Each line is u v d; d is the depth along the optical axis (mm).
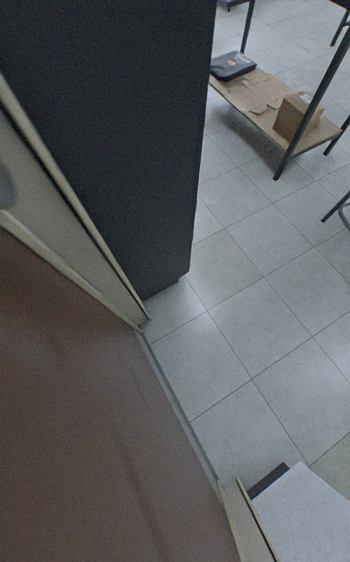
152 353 1032
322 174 1456
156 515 228
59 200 289
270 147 1560
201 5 273
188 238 785
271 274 1182
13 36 217
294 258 1218
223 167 1489
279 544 573
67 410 177
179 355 1027
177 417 760
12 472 107
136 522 186
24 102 261
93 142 341
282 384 976
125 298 694
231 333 1064
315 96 994
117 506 173
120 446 233
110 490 175
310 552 514
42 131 294
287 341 1047
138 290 946
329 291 1142
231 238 1271
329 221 1311
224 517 606
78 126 312
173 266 929
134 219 544
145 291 1001
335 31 2190
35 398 149
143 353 796
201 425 920
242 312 1103
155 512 229
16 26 213
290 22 2271
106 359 344
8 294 184
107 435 218
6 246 225
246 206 1360
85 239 376
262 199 1380
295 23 2262
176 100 354
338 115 1688
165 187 507
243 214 1336
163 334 1065
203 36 301
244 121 1672
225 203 1370
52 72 253
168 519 251
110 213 484
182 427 748
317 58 2002
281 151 1543
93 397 233
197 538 310
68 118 298
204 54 321
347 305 1112
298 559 515
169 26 273
